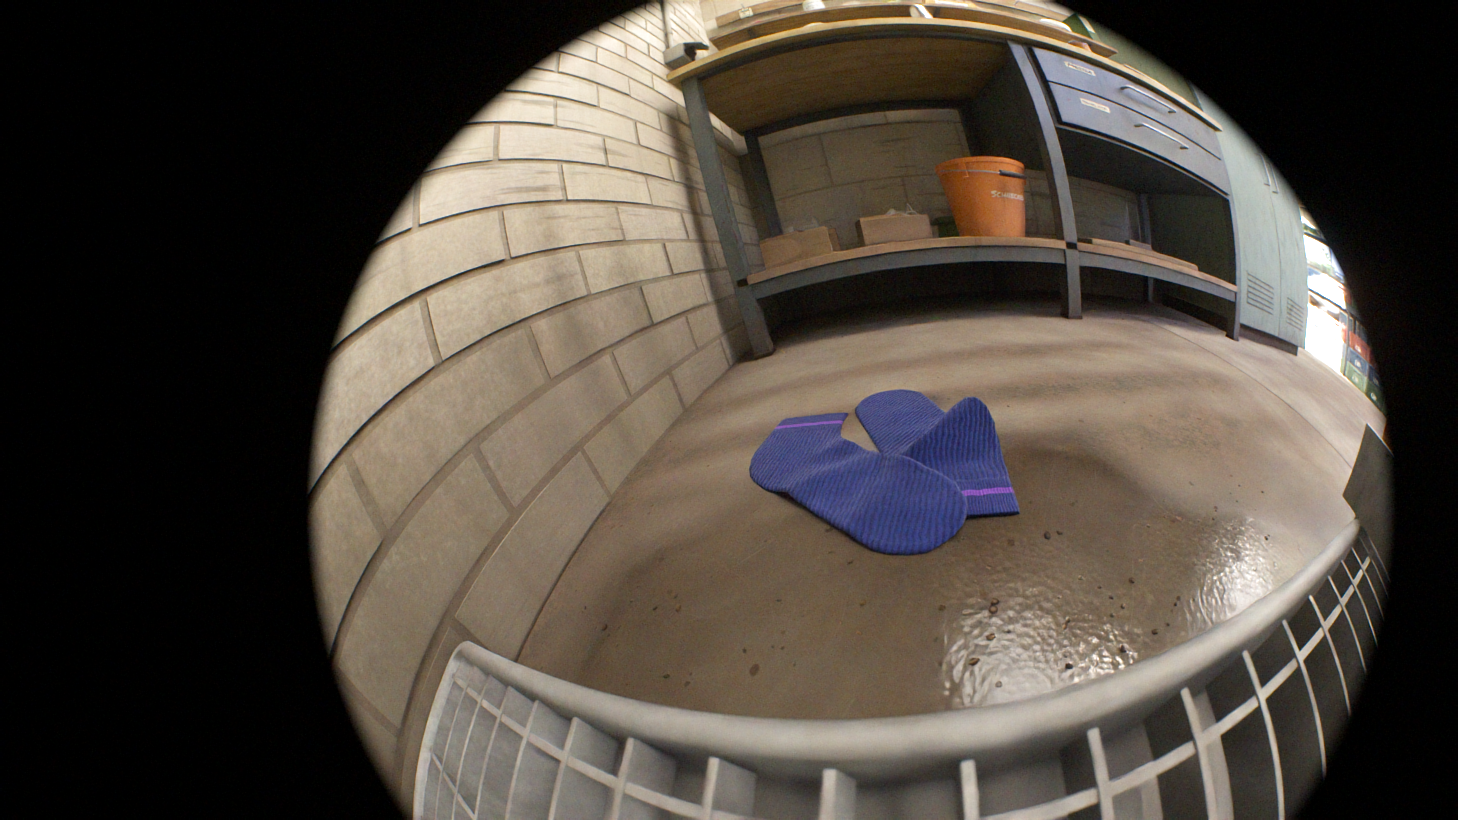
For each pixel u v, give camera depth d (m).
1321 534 0.086
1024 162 0.626
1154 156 0.258
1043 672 0.137
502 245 0.143
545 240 0.203
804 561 0.229
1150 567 0.158
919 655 0.162
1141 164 0.336
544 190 0.162
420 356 0.091
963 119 0.592
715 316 0.684
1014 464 0.262
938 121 0.651
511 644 0.188
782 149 0.755
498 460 0.203
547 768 0.076
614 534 0.308
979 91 0.445
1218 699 0.056
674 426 0.519
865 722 0.078
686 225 0.528
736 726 0.079
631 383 0.415
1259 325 0.480
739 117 0.532
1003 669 0.145
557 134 0.117
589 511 0.327
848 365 0.547
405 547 0.092
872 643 0.173
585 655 0.192
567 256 0.249
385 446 0.069
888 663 0.162
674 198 0.464
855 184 0.864
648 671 0.178
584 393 0.324
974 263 1.040
